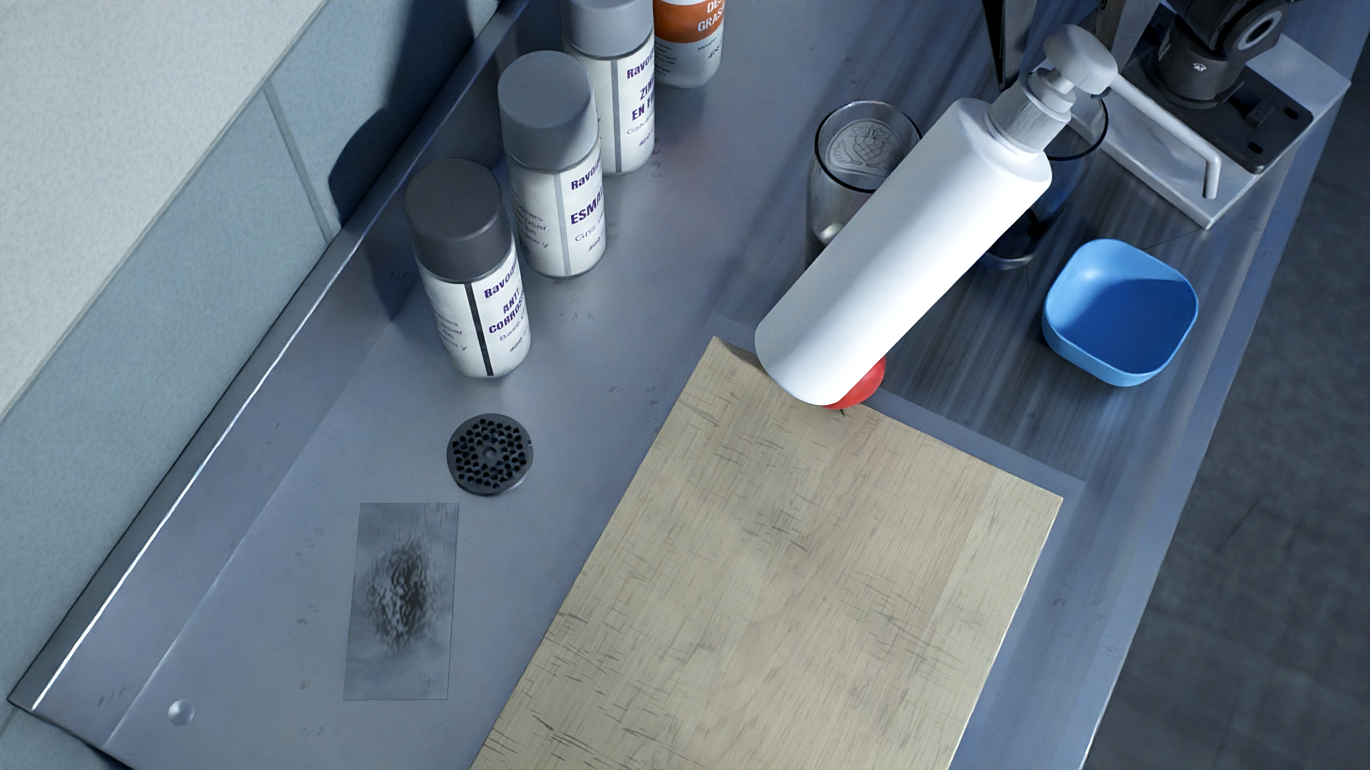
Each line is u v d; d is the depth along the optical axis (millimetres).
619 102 1053
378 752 953
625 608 989
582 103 930
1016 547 1009
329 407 1051
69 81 661
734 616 987
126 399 826
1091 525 1023
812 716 959
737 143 1156
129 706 962
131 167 734
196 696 968
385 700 967
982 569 1002
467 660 979
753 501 1022
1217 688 1879
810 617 987
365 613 990
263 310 932
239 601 995
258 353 942
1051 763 953
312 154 901
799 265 1109
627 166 1132
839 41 1198
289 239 922
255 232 878
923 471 1033
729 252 1114
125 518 884
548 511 1024
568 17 986
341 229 982
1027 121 686
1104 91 694
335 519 1021
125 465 857
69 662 860
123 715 959
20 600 815
